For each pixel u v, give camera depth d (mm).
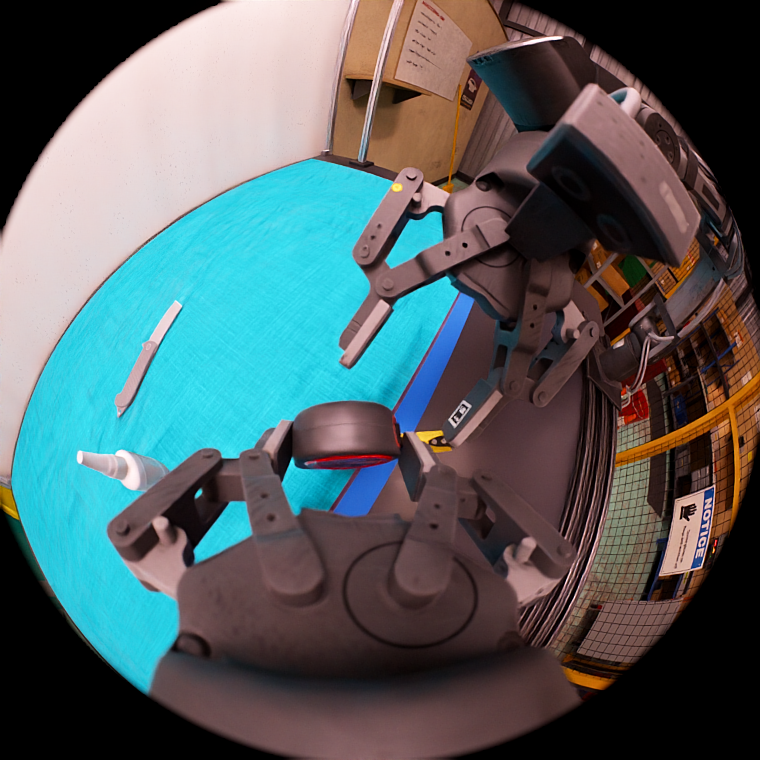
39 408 124
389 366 283
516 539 58
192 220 366
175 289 283
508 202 87
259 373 253
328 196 450
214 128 271
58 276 142
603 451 261
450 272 107
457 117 1358
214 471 72
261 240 351
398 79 688
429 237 427
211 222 365
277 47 155
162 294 275
